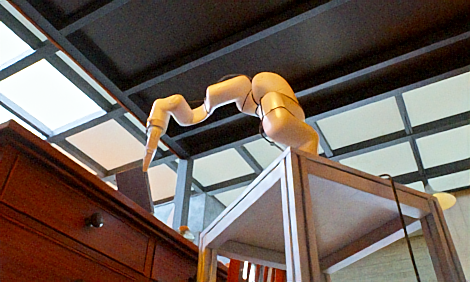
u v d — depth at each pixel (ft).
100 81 9.631
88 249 2.842
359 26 8.681
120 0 7.910
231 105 10.690
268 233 3.605
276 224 3.464
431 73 9.428
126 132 16.136
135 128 15.658
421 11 8.368
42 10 8.272
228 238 3.412
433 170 17.506
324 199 3.119
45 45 12.279
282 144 3.853
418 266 17.798
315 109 10.580
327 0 7.910
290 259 2.261
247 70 9.717
